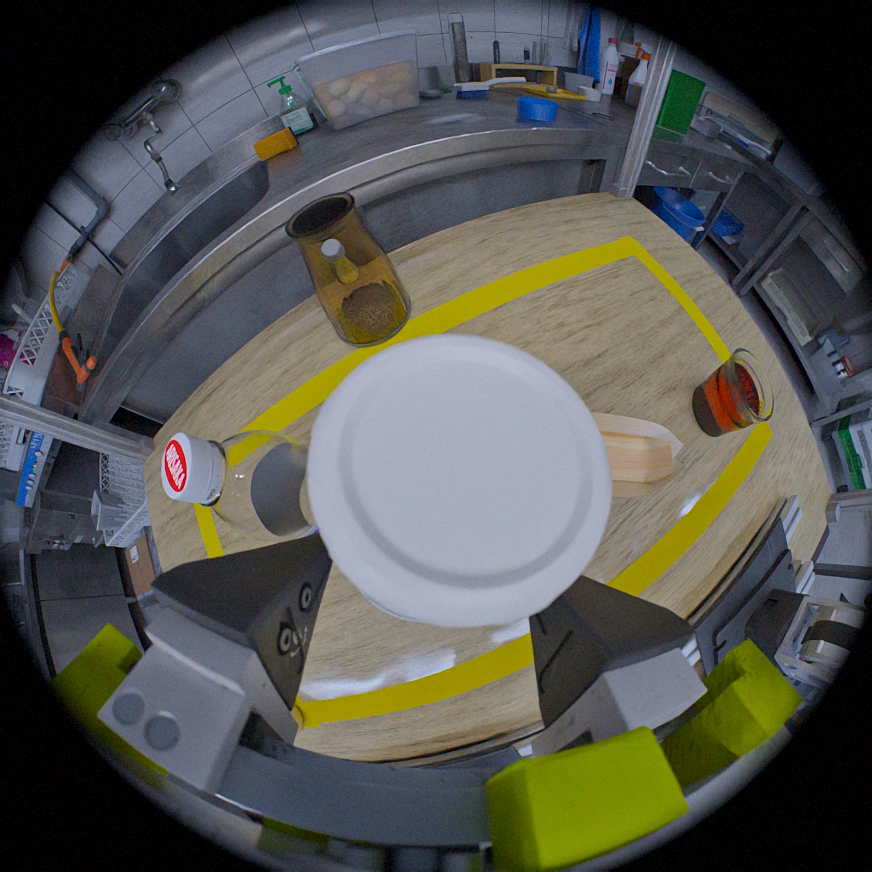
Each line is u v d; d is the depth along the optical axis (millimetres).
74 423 203
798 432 233
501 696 237
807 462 217
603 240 359
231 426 358
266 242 340
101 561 859
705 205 763
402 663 261
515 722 223
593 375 310
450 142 290
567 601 59
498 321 340
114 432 401
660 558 250
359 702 250
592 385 307
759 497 234
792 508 183
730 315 301
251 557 59
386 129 333
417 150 291
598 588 65
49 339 212
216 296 367
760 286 836
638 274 337
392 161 297
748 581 177
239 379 375
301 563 64
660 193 770
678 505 261
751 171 303
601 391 304
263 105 321
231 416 362
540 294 343
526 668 244
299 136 434
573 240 364
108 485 625
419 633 269
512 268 359
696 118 282
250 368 377
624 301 328
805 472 215
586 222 373
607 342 317
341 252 186
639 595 245
